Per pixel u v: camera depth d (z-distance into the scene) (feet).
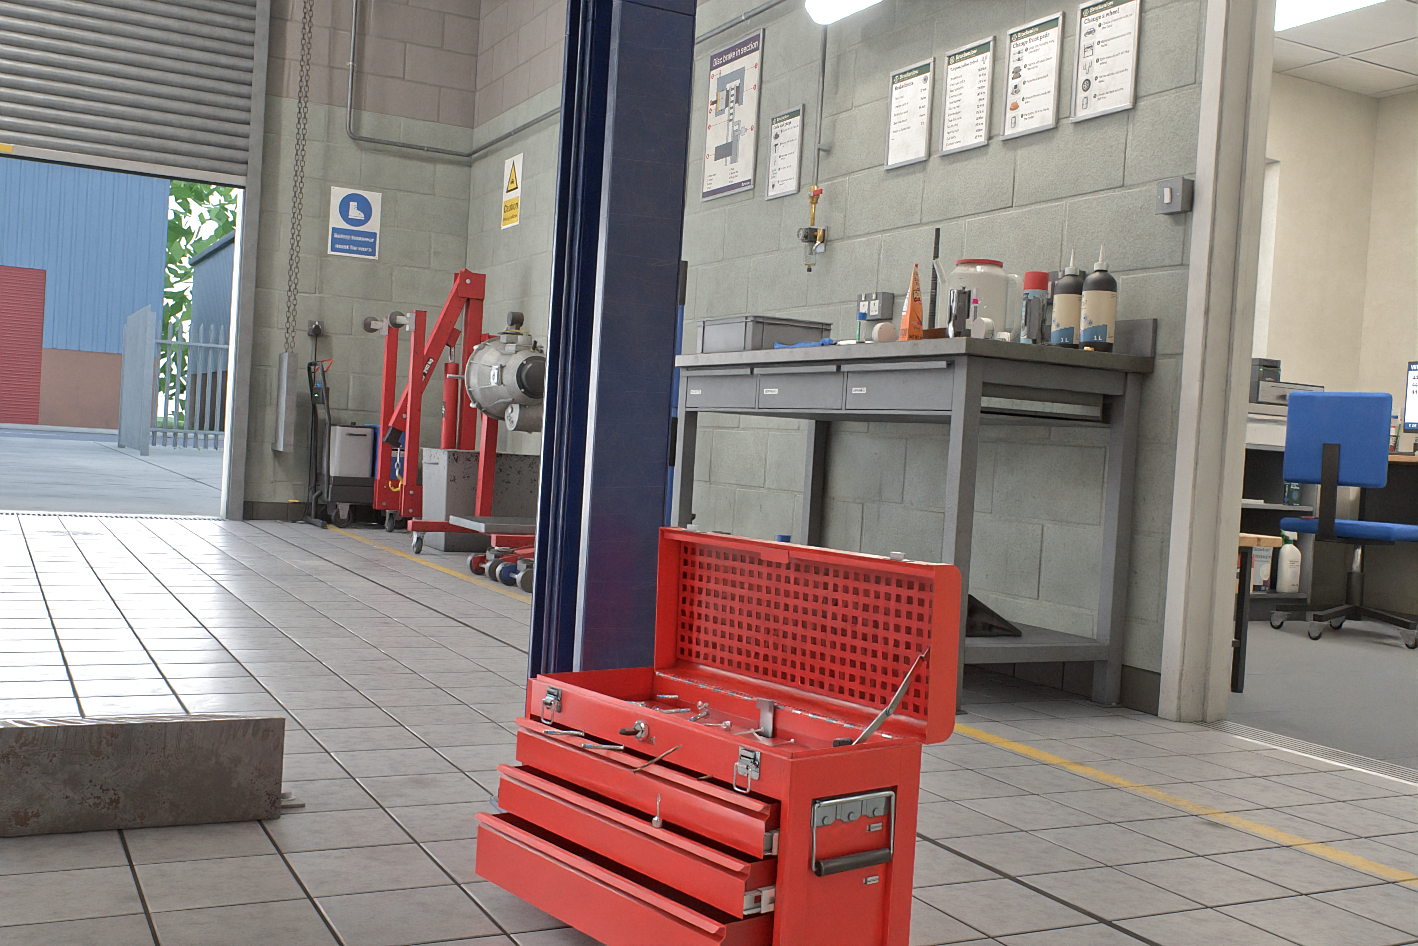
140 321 63.887
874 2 14.990
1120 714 11.486
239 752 6.886
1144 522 11.744
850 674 5.831
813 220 16.378
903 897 5.275
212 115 26.083
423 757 8.497
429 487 23.338
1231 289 11.313
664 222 6.884
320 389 26.187
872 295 15.214
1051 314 12.881
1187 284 11.440
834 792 5.007
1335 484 17.574
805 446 16.601
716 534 6.335
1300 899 6.718
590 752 5.700
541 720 6.141
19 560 17.657
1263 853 7.500
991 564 13.479
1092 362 11.404
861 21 15.933
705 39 19.113
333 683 10.706
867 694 5.720
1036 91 13.174
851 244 15.916
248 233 26.377
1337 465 17.566
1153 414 11.710
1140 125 11.989
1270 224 21.660
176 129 25.816
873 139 15.610
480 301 25.421
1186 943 5.987
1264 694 13.029
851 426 15.750
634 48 6.765
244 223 26.595
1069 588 12.508
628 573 6.888
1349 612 18.073
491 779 8.062
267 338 26.933
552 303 7.366
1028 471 13.066
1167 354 11.602
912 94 14.952
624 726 5.616
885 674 5.678
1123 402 11.746
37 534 21.282
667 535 6.590
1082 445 12.452
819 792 4.959
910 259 14.887
